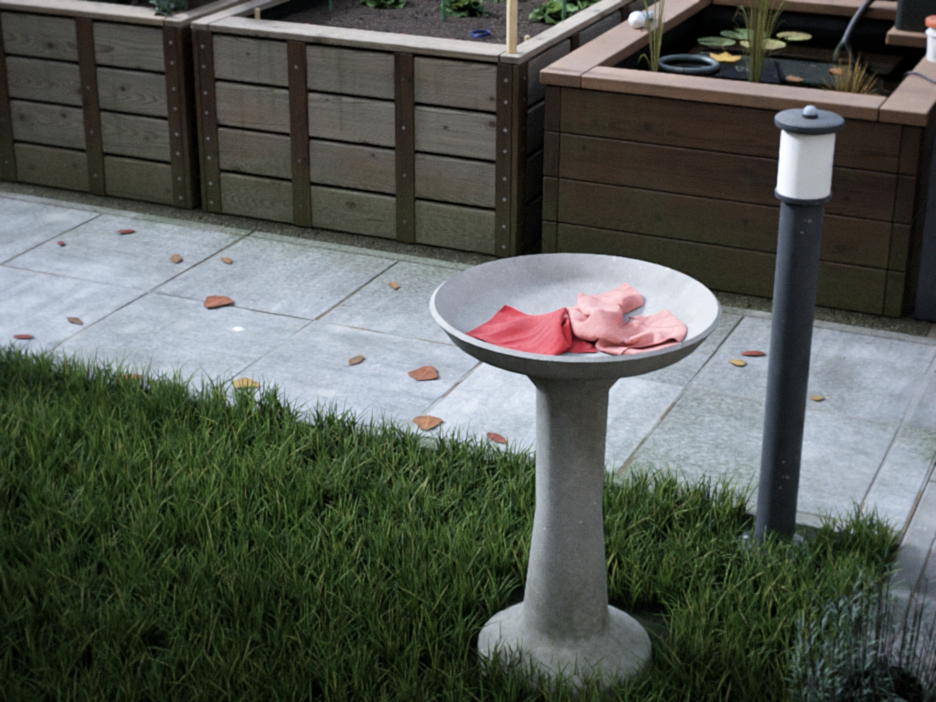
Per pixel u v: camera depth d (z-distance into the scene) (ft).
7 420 12.342
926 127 14.130
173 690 9.308
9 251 16.015
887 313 14.561
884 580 10.579
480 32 17.047
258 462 11.760
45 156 17.700
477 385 13.227
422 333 14.198
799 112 9.892
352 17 17.762
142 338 14.078
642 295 9.325
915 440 12.369
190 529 10.777
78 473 11.503
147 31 16.630
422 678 9.553
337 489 11.246
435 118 15.674
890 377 13.406
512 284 9.415
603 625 9.487
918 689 7.534
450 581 10.299
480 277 9.330
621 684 9.306
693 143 14.732
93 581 10.186
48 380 12.921
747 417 12.721
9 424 12.178
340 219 16.490
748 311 14.677
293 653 9.531
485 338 8.780
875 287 14.522
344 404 12.529
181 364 12.767
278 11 17.578
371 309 14.692
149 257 15.875
